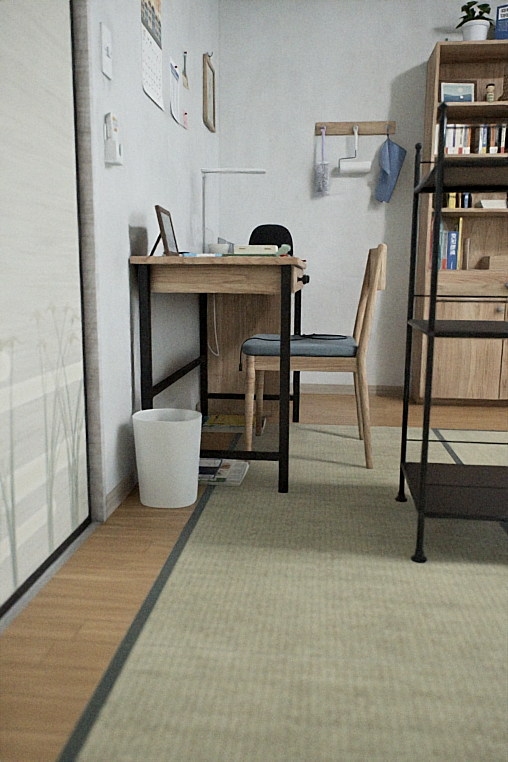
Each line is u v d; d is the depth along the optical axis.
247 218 3.451
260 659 1.085
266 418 2.932
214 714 0.948
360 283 3.447
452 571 1.418
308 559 1.471
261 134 3.372
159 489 1.775
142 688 1.006
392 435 2.637
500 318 3.111
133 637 1.147
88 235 1.560
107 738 0.897
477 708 0.967
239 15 3.286
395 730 0.918
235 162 3.409
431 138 3.043
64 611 1.234
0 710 0.952
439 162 1.320
